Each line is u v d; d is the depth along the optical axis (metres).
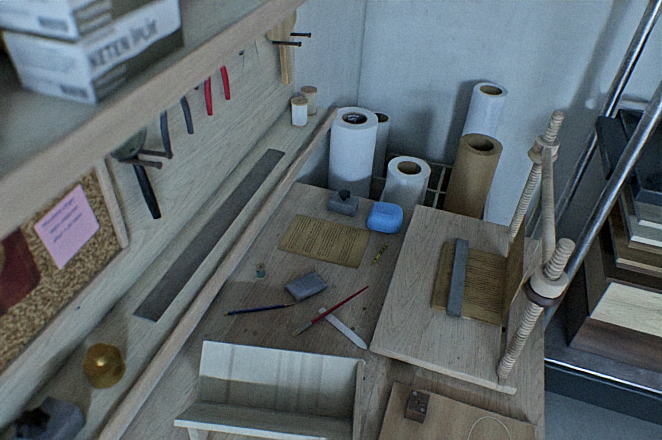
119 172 0.676
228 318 1.099
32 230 0.539
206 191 0.935
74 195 0.585
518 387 1.003
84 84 0.350
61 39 0.331
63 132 0.327
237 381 0.924
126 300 0.748
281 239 1.305
